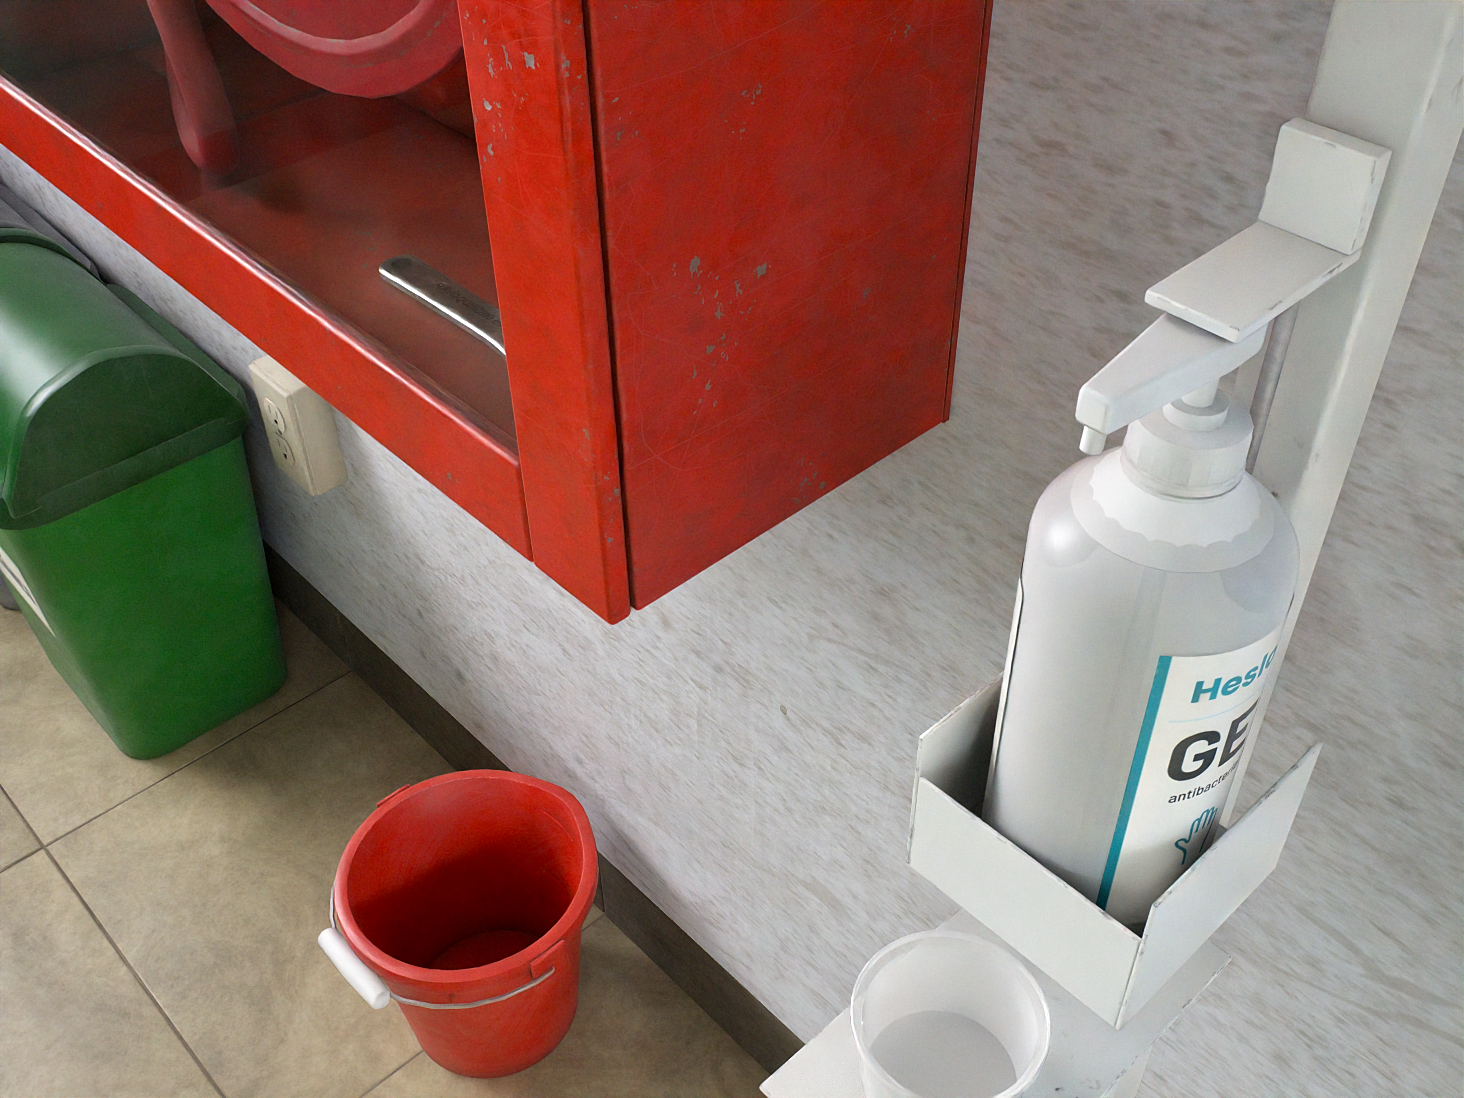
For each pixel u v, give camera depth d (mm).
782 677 955
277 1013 1347
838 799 975
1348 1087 726
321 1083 1295
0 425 1295
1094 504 415
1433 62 361
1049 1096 534
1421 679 579
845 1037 553
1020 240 628
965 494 733
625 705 1160
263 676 1620
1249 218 540
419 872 1322
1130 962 464
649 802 1215
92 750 1591
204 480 1419
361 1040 1326
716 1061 1307
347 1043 1324
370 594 1502
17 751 1591
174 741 1579
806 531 855
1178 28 526
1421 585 559
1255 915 718
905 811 919
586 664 1179
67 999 1360
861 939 1045
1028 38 576
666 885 1273
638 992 1360
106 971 1382
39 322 1336
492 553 1216
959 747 518
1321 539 486
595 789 1292
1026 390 667
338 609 1609
